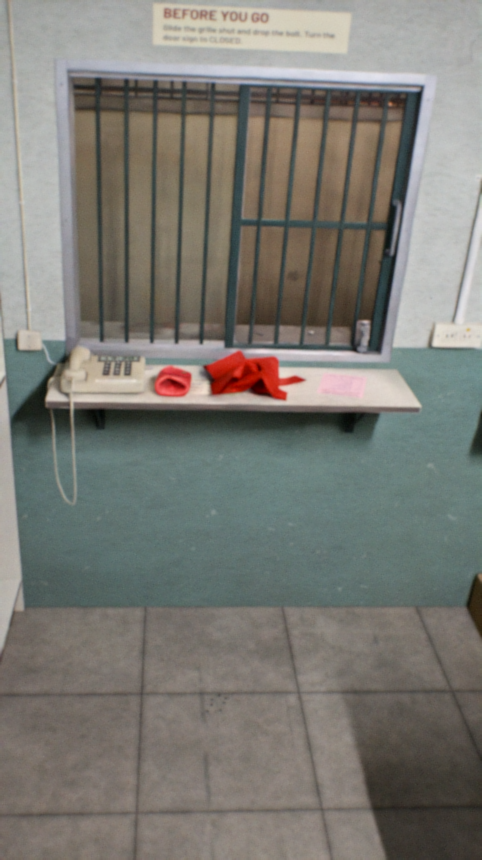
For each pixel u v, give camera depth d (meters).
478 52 1.938
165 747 2.168
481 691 2.406
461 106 1.995
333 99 3.485
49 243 2.101
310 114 3.441
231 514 2.537
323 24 1.889
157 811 1.989
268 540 2.593
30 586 2.629
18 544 2.519
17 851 1.877
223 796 2.036
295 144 2.053
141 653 2.490
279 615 2.682
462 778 2.118
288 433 2.409
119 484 2.462
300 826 1.968
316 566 2.654
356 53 1.925
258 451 2.433
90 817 1.966
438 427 2.428
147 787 2.051
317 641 2.574
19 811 1.972
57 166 2.010
